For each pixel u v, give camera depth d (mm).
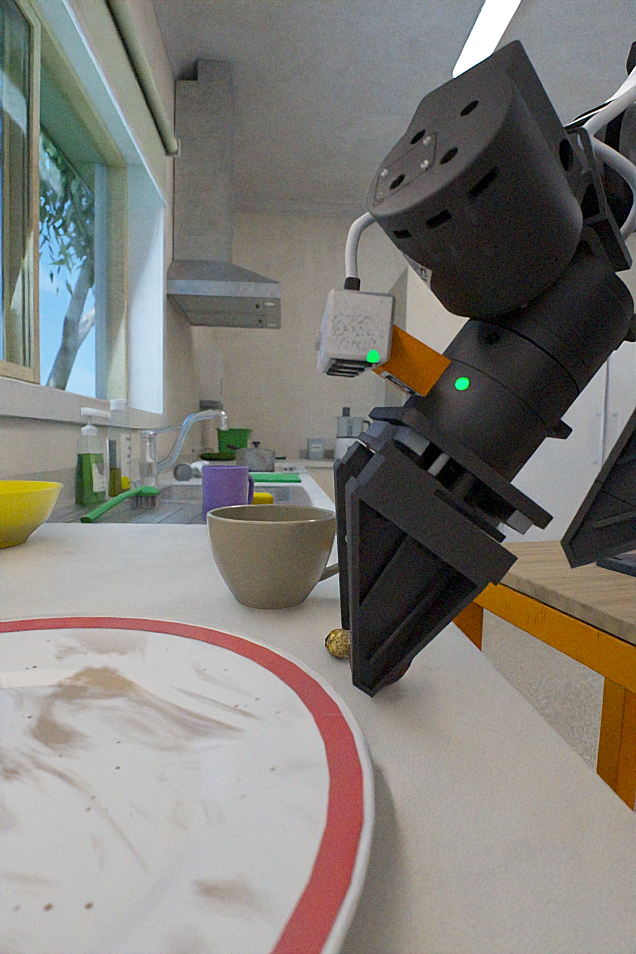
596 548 188
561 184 173
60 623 267
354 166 3020
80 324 8524
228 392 3572
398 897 127
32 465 1007
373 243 3559
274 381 3589
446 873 135
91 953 105
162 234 1977
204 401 3030
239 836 134
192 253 2229
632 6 1818
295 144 2804
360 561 216
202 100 2178
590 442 3082
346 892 108
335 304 185
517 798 165
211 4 1876
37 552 507
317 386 3614
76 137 2506
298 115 2546
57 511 917
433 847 144
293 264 3532
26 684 225
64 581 407
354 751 160
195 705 205
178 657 241
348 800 138
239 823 139
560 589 439
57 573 431
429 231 171
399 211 169
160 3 1815
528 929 118
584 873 135
